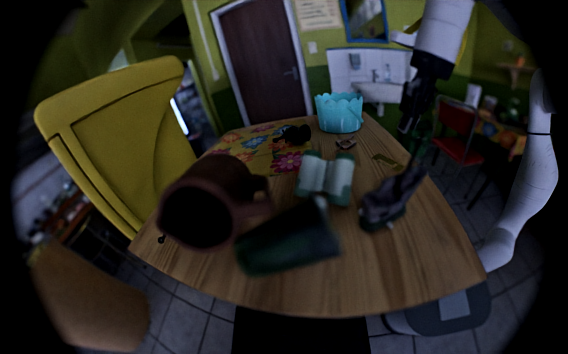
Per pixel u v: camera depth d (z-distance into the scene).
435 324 0.221
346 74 1.239
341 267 0.174
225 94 1.533
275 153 0.462
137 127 0.424
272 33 1.105
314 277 0.172
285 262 0.148
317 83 1.361
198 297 0.729
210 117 3.204
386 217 0.186
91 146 0.259
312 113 1.706
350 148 0.406
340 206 0.258
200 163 0.192
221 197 0.149
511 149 0.278
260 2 0.861
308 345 0.243
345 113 0.436
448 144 0.755
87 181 0.251
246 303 0.155
